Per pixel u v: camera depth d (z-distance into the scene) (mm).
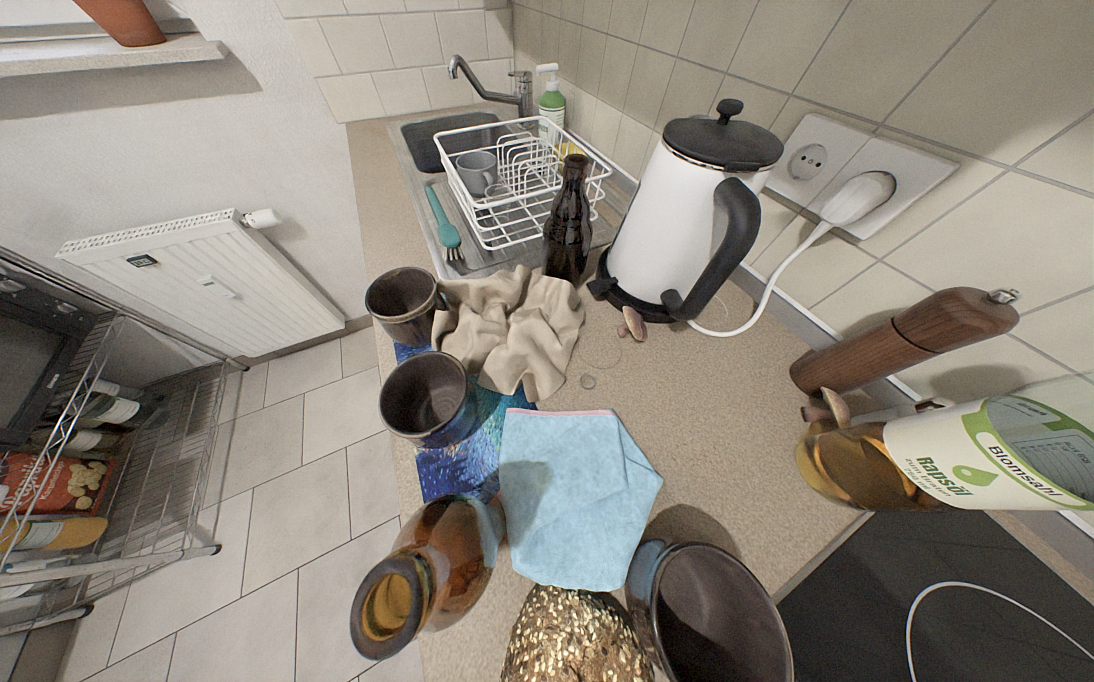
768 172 257
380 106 832
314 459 1100
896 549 250
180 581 888
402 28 733
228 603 860
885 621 223
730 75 367
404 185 621
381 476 1067
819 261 348
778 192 354
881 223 283
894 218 280
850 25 264
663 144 278
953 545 252
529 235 526
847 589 234
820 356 320
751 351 376
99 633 820
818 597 231
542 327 337
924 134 248
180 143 714
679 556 241
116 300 906
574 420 308
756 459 297
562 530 244
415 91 841
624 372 356
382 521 985
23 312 721
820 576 239
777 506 272
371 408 1221
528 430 302
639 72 489
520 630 206
